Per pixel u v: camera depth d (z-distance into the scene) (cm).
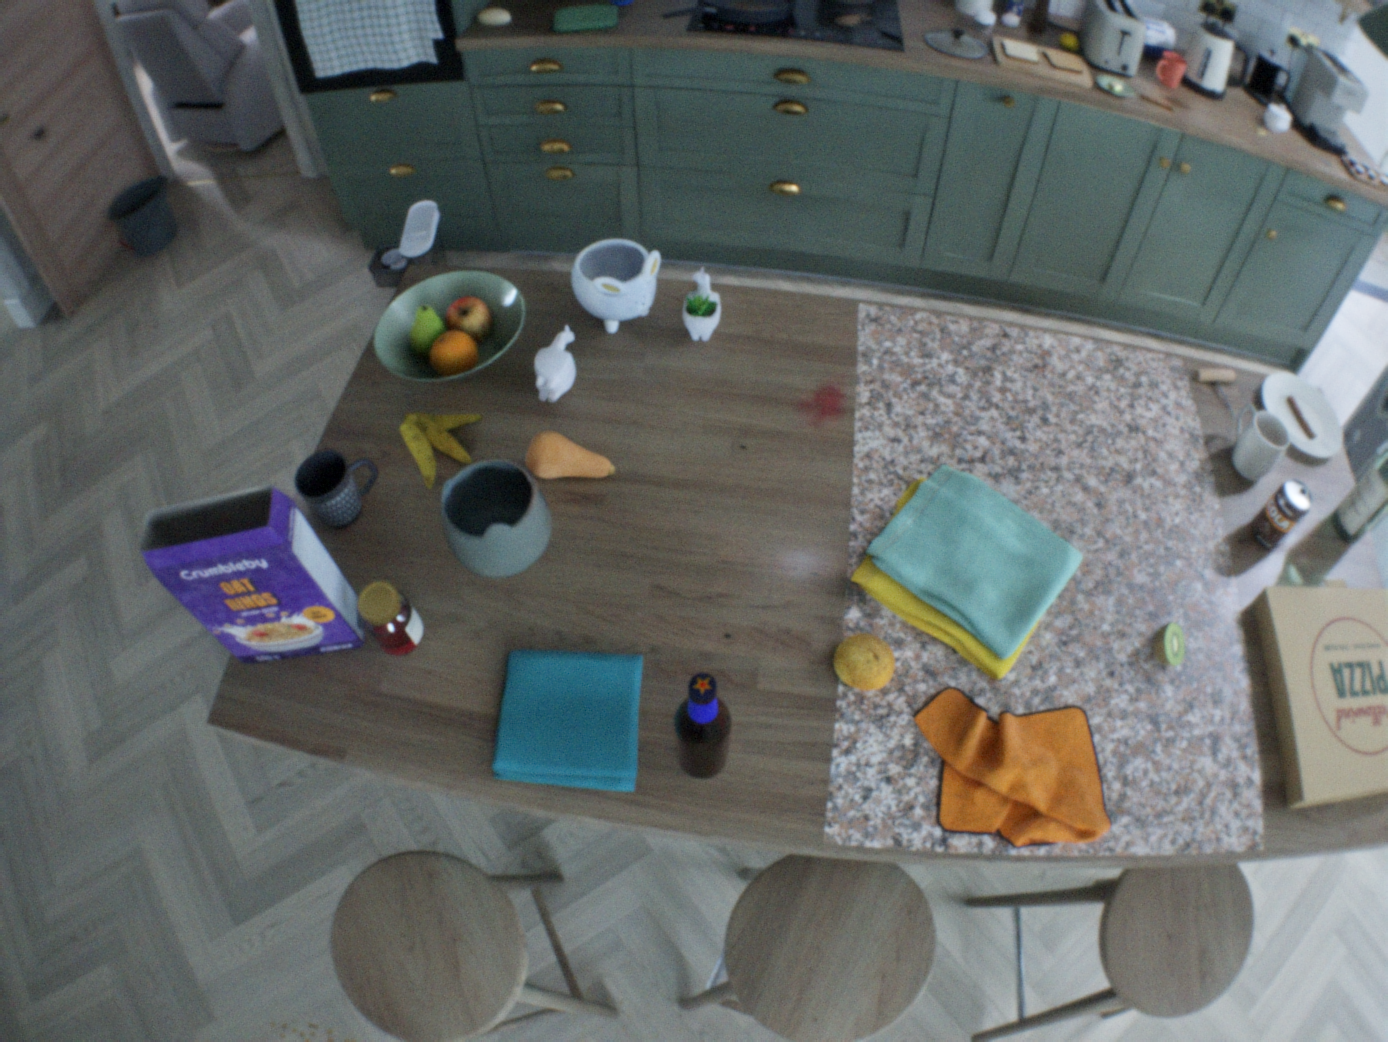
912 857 88.4
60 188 256.9
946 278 265.4
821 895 110.0
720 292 139.2
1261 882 158.9
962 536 109.9
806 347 131.8
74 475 235.2
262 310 275.0
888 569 107.3
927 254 251.0
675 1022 152.6
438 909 108.5
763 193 243.6
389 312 128.6
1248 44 205.4
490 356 131.0
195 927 158.0
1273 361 258.1
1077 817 87.5
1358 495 103.9
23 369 268.2
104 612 206.0
